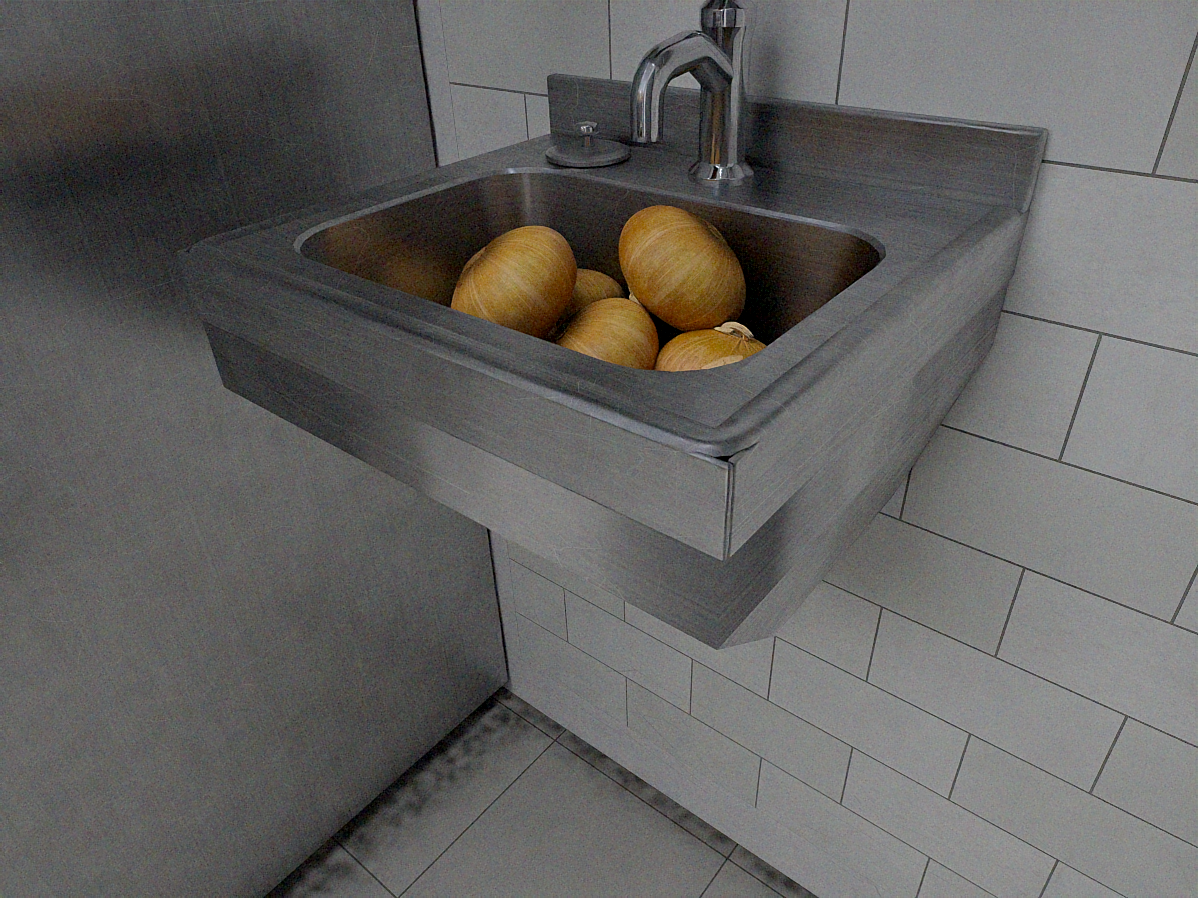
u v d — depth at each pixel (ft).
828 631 2.675
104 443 2.266
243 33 2.198
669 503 1.088
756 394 1.125
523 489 1.299
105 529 2.347
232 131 2.259
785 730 3.042
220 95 2.204
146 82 2.056
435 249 2.040
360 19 2.441
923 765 2.678
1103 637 2.080
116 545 2.388
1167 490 1.826
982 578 2.224
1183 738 2.067
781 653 2.866
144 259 2.190
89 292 2.112
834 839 3.152
